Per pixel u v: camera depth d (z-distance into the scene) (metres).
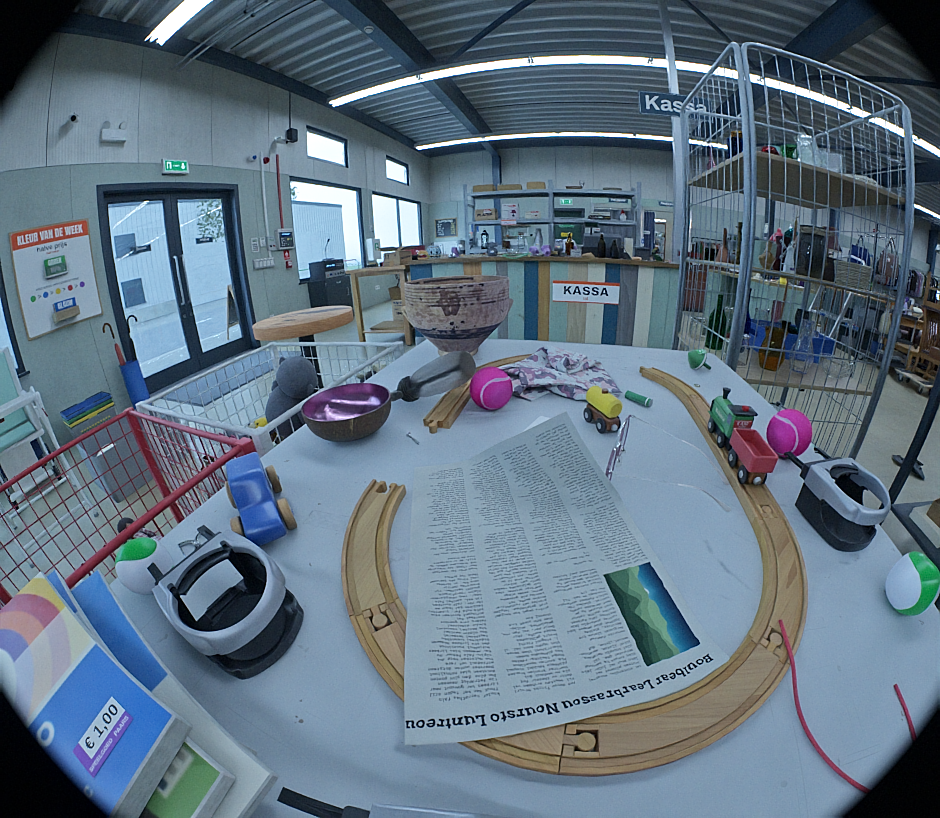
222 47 2.243
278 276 4.347
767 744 0.096
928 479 0.962
